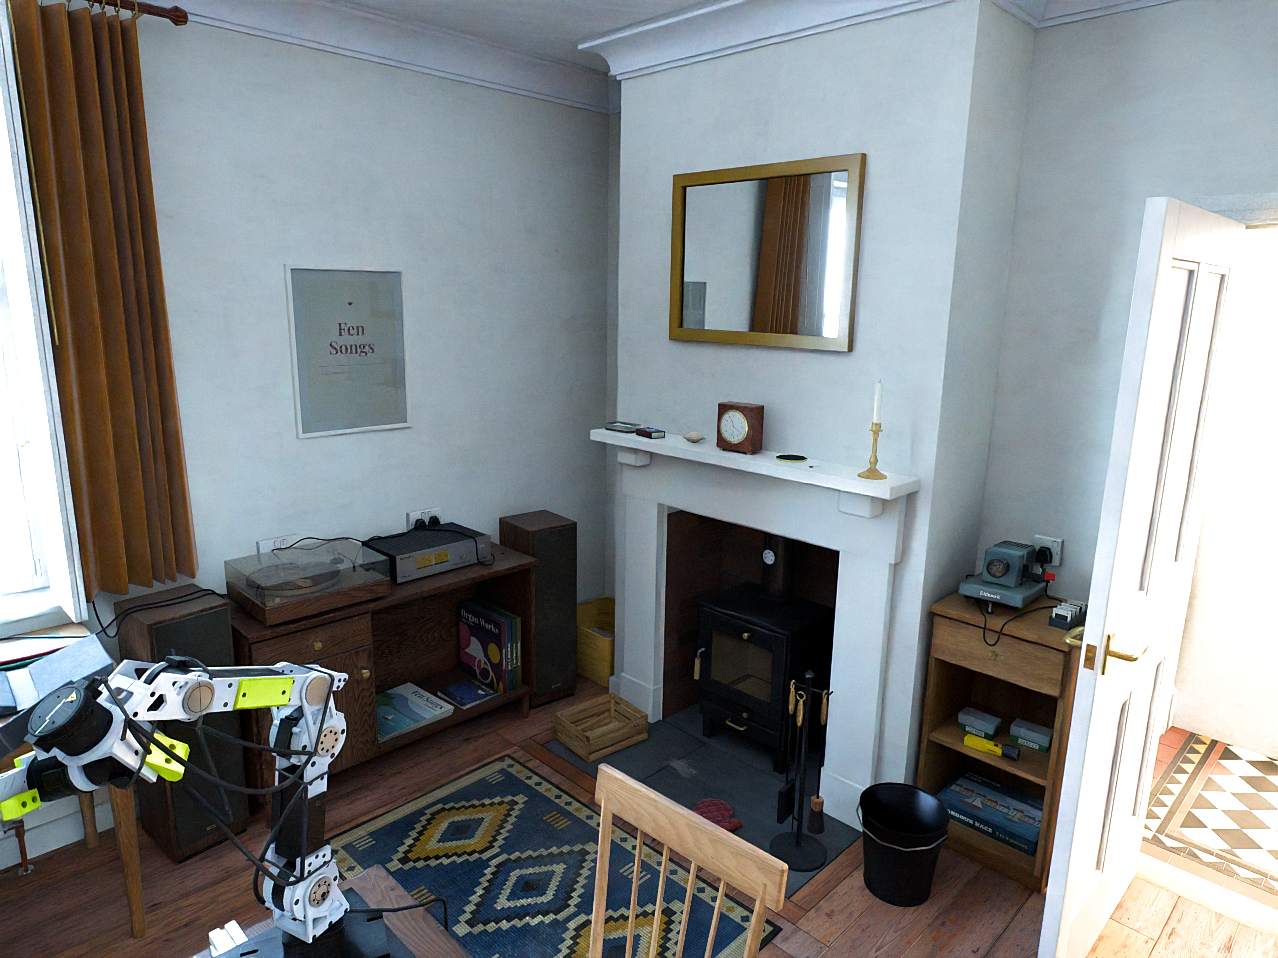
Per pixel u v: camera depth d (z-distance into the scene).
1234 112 2.190
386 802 2.936
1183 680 3.513
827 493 2.733
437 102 3.193
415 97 3.126
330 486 3.141
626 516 3.454
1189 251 1.829
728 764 3.213
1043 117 2.518
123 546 2.567
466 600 3.630
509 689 3.477
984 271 2.526
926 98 2.363
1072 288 2.528
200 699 0.983
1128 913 2.468
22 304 2.257
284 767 1.193
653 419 3.318
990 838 2.647
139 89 2.360
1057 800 2.494
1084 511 2.594
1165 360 1.891
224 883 2.524
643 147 3.151
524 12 2.837
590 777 3.110
